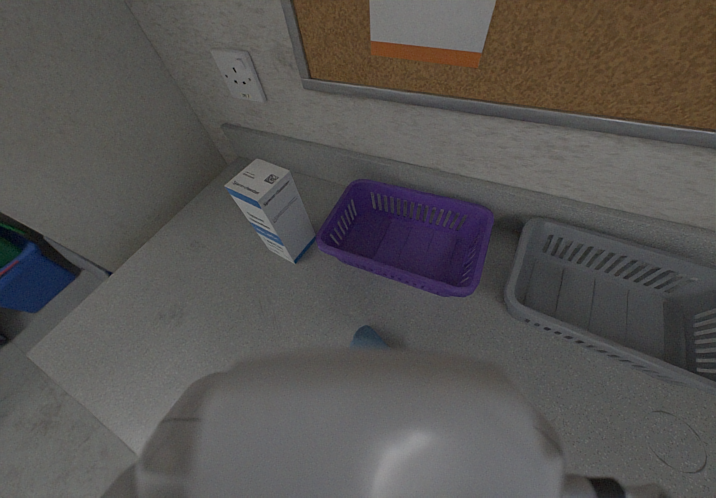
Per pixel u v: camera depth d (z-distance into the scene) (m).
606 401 0.348
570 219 0.434
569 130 0.354
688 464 0.308
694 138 0.293
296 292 0.483
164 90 0.616
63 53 0.463
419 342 0.413
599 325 0.398
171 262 0.551
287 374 0.052
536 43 0.293
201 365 0.428
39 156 0.477
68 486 1.118
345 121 0.504
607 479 0.119
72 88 0.486
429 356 0.059
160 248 0.576
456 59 0.337
